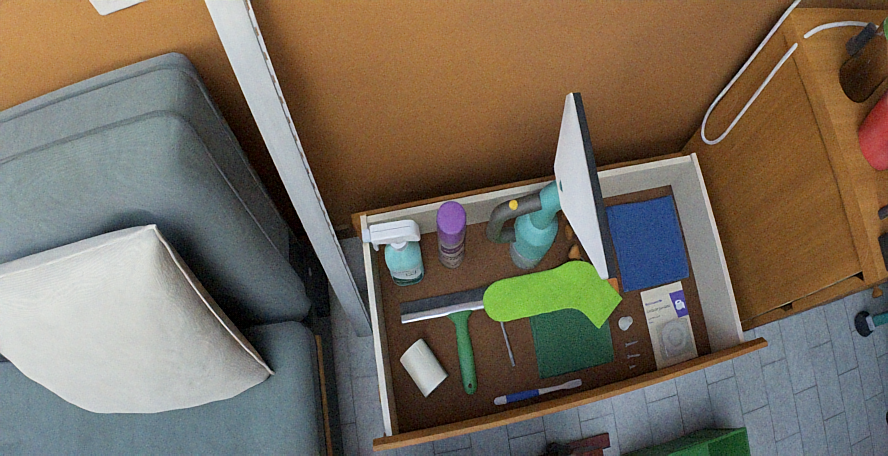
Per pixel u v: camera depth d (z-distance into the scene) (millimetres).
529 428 1278
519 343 1037
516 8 723
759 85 863
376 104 881
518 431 1276
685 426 1277
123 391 668
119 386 655
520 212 843
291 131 709
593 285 1047
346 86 817
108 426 871
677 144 1271
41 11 500
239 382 799
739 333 920
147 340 599
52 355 574
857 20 743
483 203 1013
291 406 880
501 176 1259
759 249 934
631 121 1112
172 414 868
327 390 1143
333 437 1125
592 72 909
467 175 1218
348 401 1290
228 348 739
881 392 1289
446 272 1076
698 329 1046
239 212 686
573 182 792
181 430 862
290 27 666
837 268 709
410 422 991
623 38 827
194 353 672
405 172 1142
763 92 855
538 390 1003
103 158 503
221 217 652
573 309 1047
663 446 1200
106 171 510
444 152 1092
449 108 939
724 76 988
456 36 758
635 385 842
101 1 516
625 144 1217
